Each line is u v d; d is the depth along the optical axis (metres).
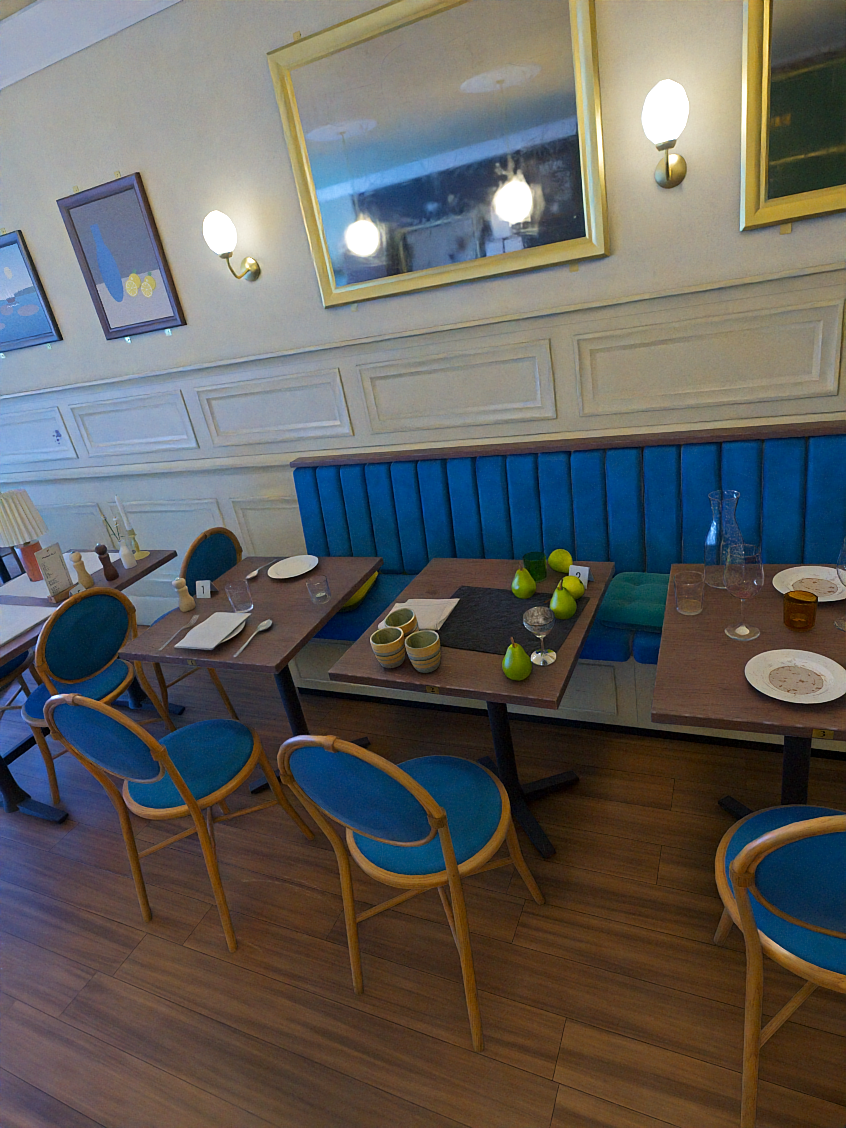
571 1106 1.398
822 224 1.893
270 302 2.721
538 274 2.258
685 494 2.266
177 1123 1.508
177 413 3.192
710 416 2.233
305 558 2.475
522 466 2.477
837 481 2.060
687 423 2.271
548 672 1.563
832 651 1.440
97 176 2.786
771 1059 1.408
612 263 2.152
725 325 2.094
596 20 1.893
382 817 1.334
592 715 2.364
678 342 2.176
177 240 2.768
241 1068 1.591
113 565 2.701
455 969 1.714
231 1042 1.651
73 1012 1.804
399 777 1.219
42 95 2.720
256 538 3.351
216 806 2.444
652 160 1.987
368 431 2.799
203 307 2.863
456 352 2.484
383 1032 1.605
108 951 1.960
